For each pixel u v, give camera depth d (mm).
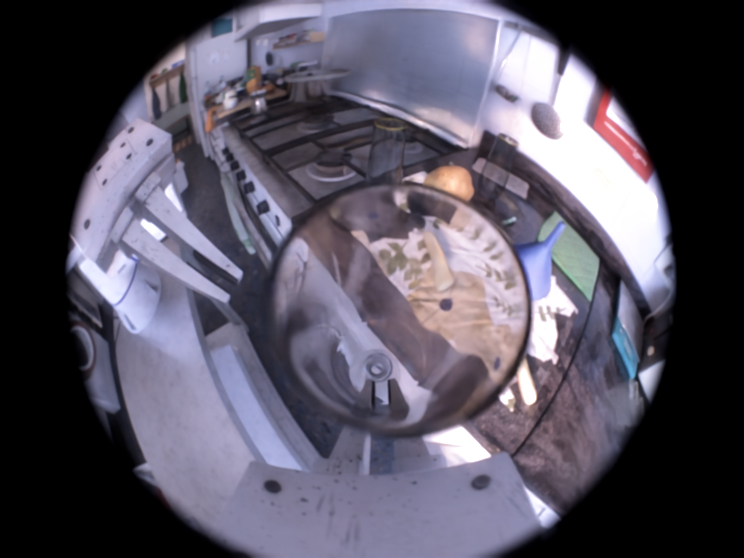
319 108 804
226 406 366
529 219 454
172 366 375
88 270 190
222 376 820
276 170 563
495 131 561
